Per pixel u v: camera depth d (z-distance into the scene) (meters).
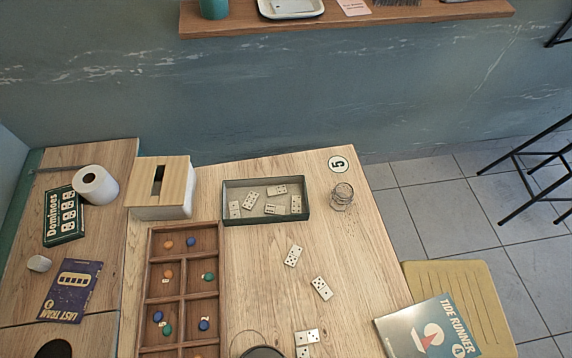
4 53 0.808
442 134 1.533
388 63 1.070
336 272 0.643
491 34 1.030
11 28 0.757
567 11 0.998
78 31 0.793
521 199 1.570
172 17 0.805
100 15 0.768
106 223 0.970
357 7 0.767
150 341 0.553
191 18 0.724
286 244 0.673
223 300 0.575
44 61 0.847
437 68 1.129
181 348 0.529
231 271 0.638
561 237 1.459
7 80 0.877
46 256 0.907
